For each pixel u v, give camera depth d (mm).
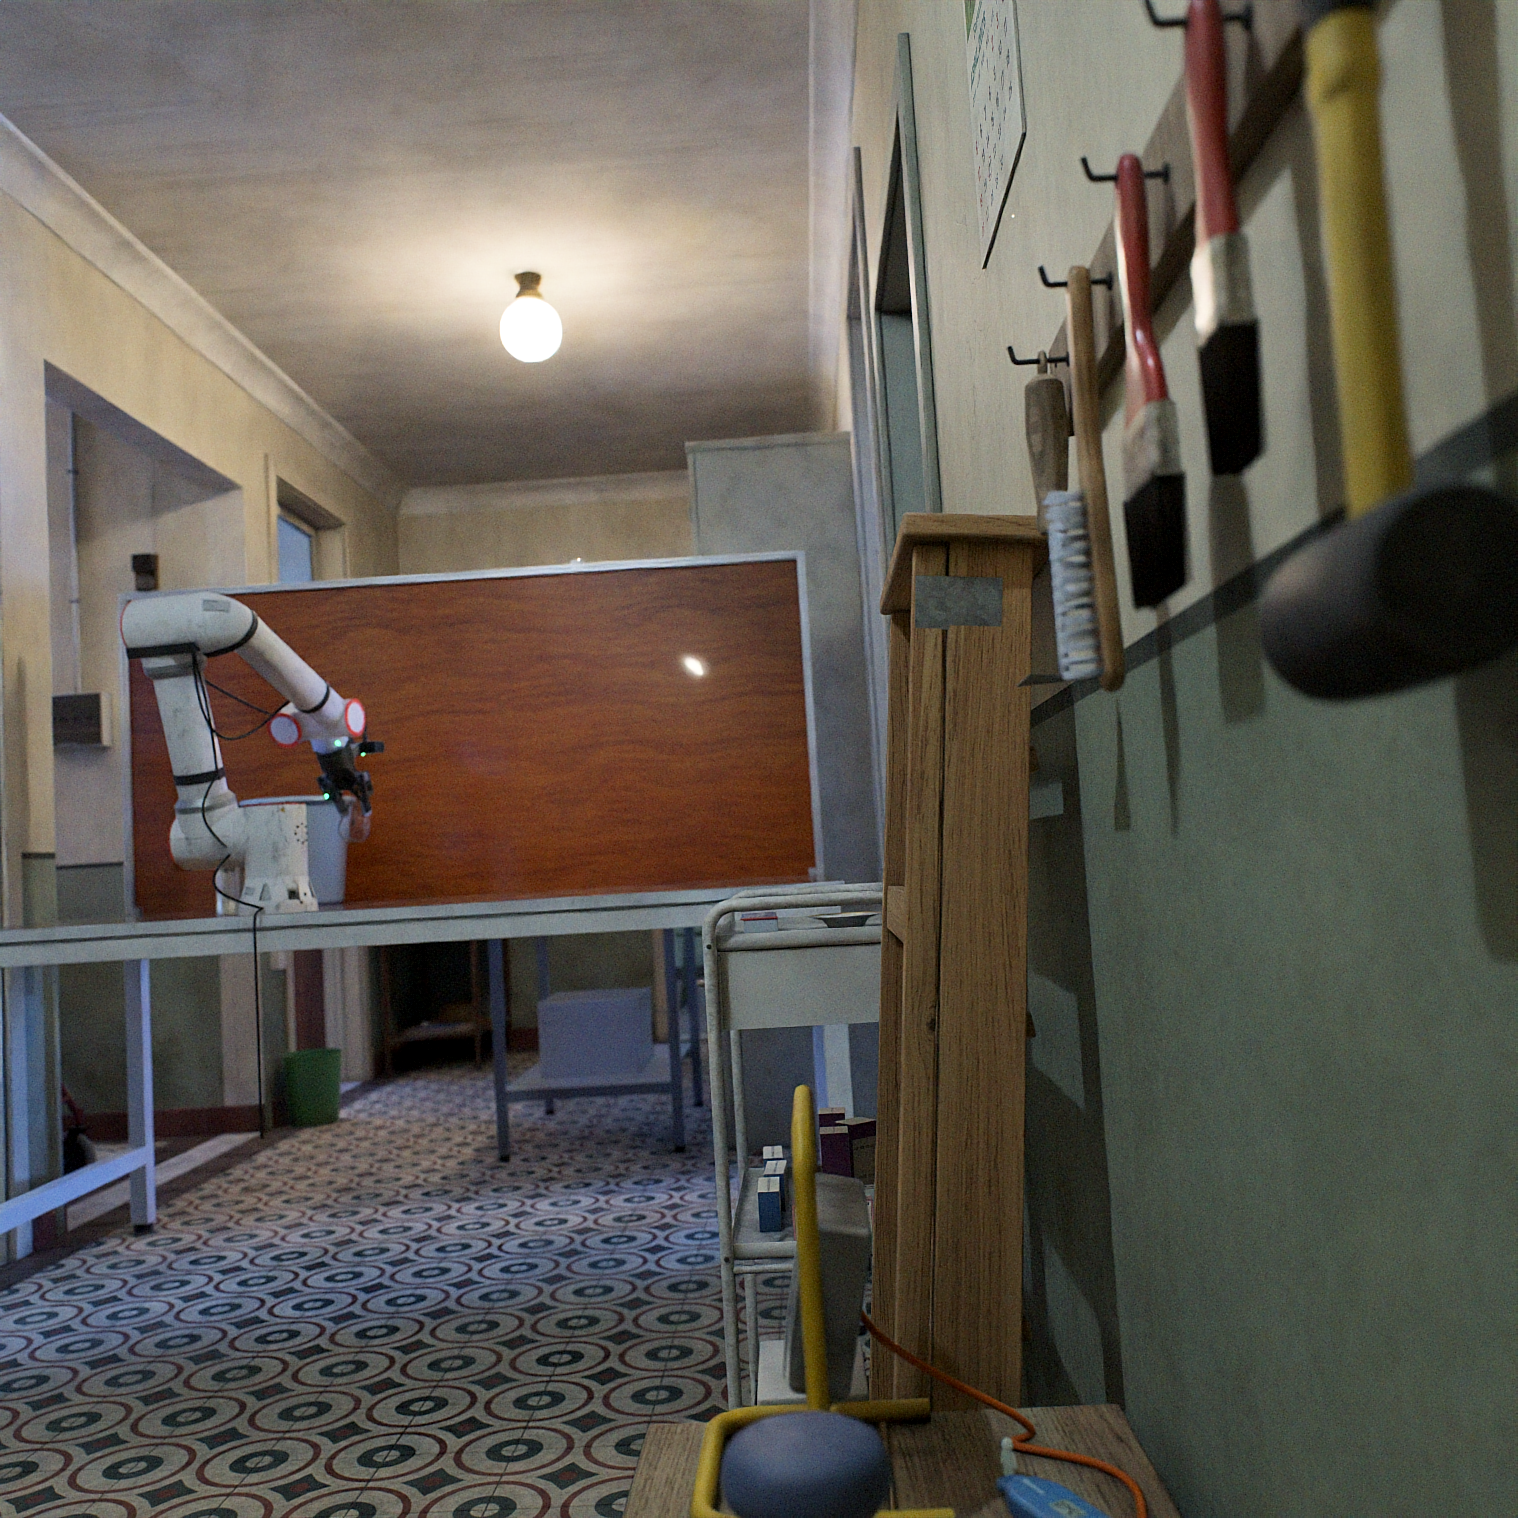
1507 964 469
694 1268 3100
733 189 4255
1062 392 1017
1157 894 938
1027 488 1347
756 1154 4259
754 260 4768
